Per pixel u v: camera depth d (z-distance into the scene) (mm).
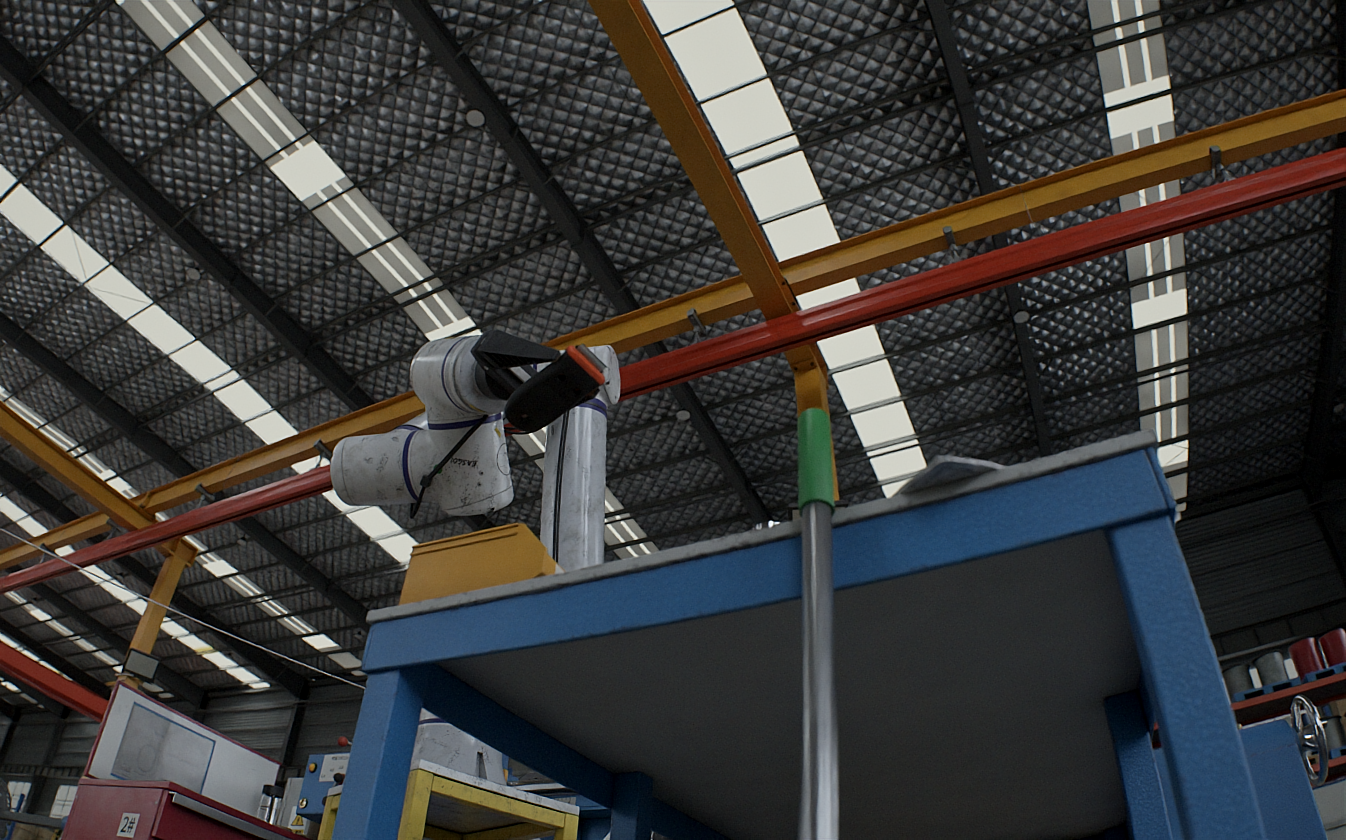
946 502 554
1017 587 644
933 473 549
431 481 1070
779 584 577
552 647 760
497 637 666
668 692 828
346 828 616
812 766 421
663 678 801
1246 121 3719
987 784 1069
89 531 7179
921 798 1119
